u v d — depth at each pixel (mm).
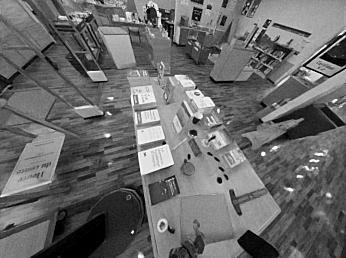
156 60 2502
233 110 2243
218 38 5142
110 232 692
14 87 1576
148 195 466
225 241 411
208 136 695
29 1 2523
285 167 1583
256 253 331
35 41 2202
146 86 901
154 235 390
